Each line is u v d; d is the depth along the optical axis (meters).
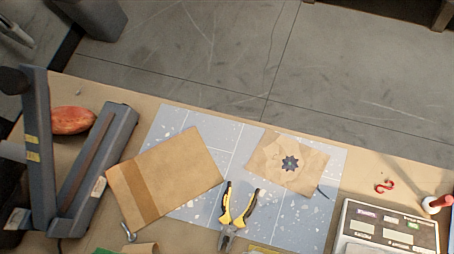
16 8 1.557
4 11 1.500
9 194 0.683
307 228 0.763
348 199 0.745
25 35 1.423
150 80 1.908
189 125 0.841
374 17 2.071
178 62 1.949
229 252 0.745
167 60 1.953
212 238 0.754
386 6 2.100
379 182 0.801
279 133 0.837
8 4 1.510
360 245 0.654
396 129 1.828
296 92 1.893
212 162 0.807
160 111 0.853
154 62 1.947
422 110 1.867
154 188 0.783
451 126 1.838
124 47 1.978
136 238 0.752
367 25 2.050
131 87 1.892
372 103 1.877
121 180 0.788
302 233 0.759
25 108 0.568
